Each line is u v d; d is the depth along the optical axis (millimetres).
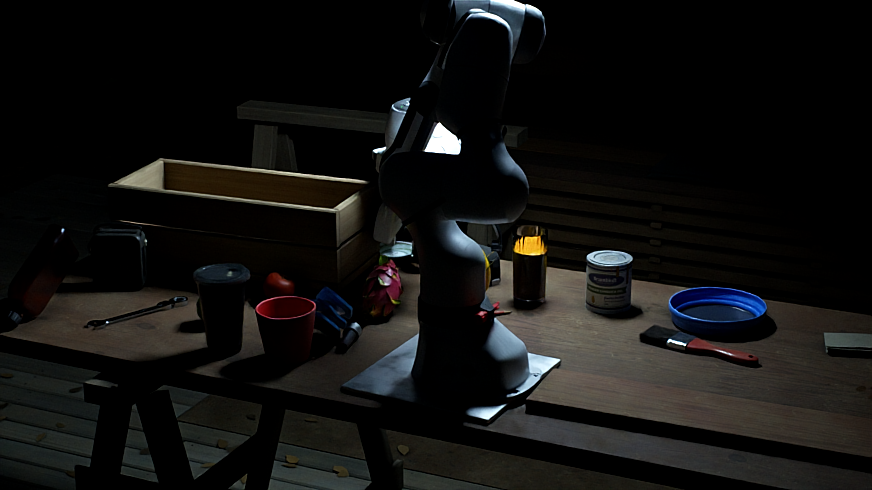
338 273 3151
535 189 5268
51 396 4614
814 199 4842
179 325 3046
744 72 5563
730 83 5595
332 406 2730
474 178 2636
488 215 2645
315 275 3166
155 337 2991
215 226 3215
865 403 2706
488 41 2704
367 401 2722
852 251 4855
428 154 2696
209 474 3572
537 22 2813
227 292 2853
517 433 2604
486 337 2721
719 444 2564
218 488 3612
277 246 3177
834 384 2780
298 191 3348
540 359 2864
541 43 2834
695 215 5012
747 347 2935
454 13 2781
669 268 5100
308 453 4267
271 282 3120
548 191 5247
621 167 5168
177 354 2915
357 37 9156
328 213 3114
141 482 2958
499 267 3243
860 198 4840
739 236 4990
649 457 2522
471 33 2712
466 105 2677
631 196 5083
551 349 2930
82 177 6649
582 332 3005
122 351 2929
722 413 2627
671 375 2818
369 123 4602
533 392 2707
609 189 5107
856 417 2611
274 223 3164
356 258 3227
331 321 2905
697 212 5034
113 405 2869
